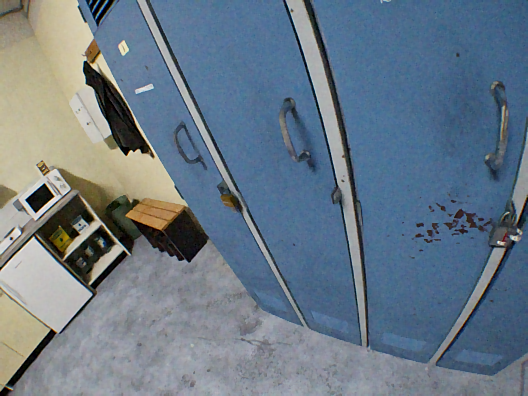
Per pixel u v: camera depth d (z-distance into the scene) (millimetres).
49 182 1756
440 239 380
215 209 752
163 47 426
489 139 237
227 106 451
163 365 1249
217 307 1511
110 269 2236
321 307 836
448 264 402
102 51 531
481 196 288
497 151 208
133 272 2110
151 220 1880
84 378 1253
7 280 1317
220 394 1028
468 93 223
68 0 1060
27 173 1851
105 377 1241
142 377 1203
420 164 322
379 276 544
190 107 506
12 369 1235
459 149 272
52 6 1179
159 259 2139
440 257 404
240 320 1379
